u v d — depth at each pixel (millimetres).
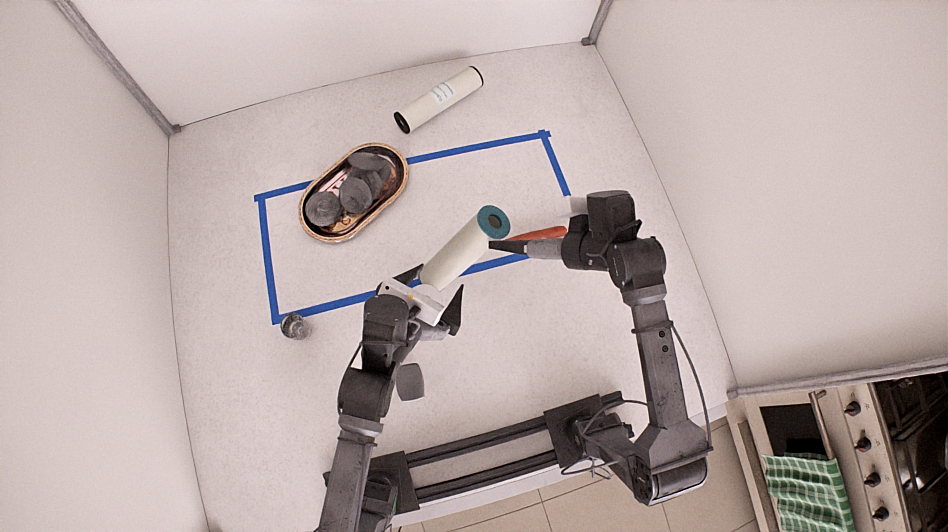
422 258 1063
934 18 387
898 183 514
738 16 730
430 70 1231
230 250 1033
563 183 1149
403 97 1196
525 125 1195
